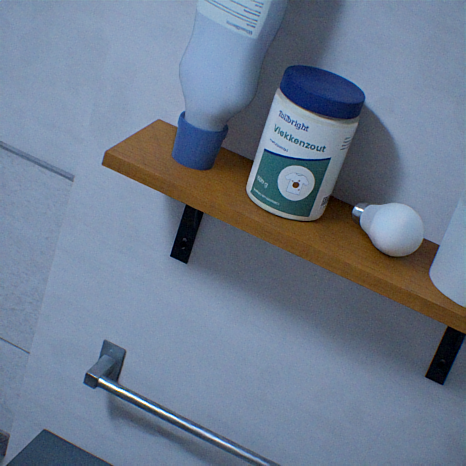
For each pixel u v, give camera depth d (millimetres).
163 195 1513
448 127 1346
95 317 1616
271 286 1500
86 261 1591
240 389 1568
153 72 1461
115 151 1356
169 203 1514
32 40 1624
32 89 1651
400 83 1350
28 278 1750
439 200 1379
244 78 1312
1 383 1839
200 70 1326
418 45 1327
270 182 1319
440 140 1355
